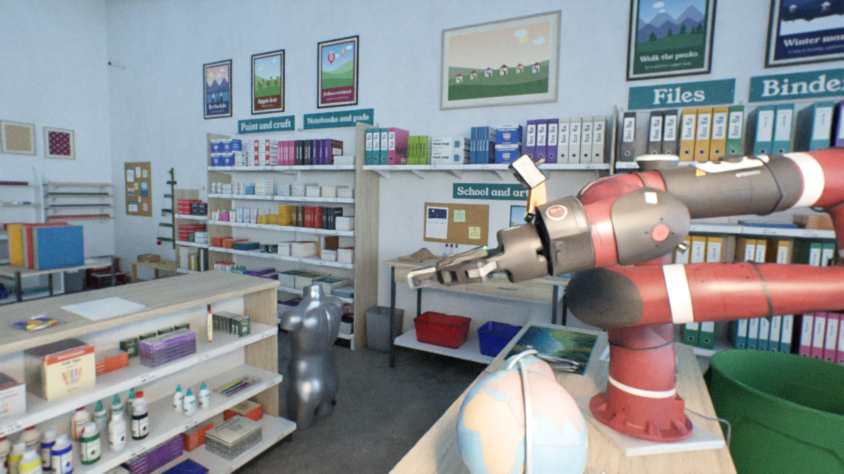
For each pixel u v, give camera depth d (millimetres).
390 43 3899
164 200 5658
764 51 2650
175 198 4957
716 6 2736
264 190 4264
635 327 924
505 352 1397
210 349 2046
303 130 4446
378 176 4016
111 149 6191
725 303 683
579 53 3152
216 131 5086
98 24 5981
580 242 507
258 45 4678
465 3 3541
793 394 1852
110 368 1770
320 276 4147
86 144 5931
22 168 5339
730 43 2727
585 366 1290
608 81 3073
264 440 2228
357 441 2438
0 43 5108
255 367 2497
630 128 2707
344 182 4182
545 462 566
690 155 2561
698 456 853
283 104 4533
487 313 3617
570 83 3195
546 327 1662
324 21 4235
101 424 1807
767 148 2388
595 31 3092
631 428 902
